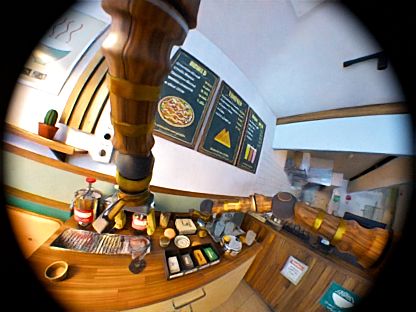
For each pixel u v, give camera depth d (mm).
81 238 212
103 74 317
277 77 783
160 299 172
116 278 173
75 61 216
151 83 67
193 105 650
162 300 176
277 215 241
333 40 252
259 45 553
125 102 66
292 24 309
